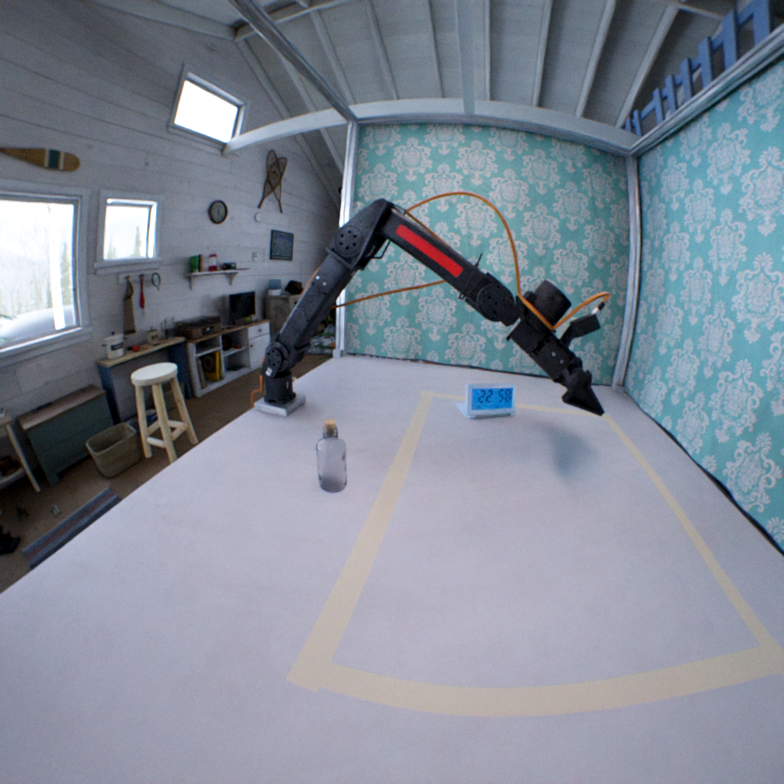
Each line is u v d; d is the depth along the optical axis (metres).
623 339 0.809
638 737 0.062
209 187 2.479
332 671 0.153
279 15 1.391
